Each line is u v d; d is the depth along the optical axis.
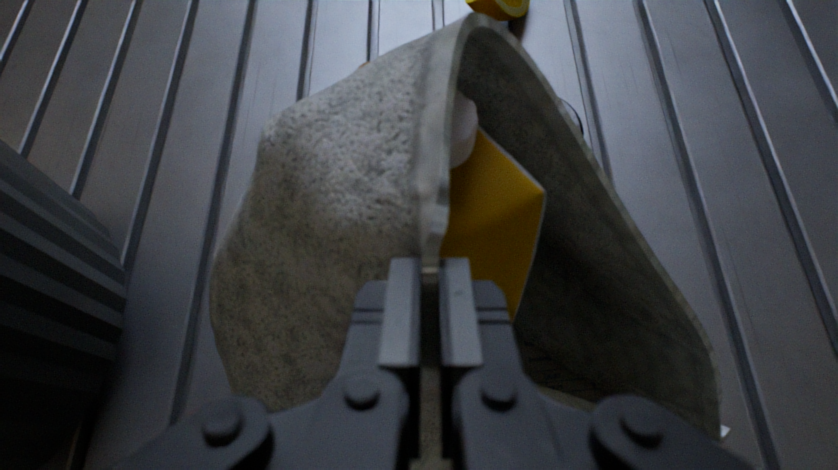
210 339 0.321
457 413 0.073
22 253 0.237
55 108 0.419
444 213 0.109
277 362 0.182
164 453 0.064
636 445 0.064
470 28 0.133
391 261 0.108
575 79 0.388
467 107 0.134
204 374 0.312
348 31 0.430
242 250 0.165
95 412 0.319
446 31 0.132
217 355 0.316
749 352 0.292
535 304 0.304
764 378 0.285
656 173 0.347
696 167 0.346
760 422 0.282
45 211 0.266
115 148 0.395
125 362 0.319
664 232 0.328
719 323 0.300
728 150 0.350
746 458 0.268
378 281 0.109
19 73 0.440
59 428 0.274
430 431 0.248
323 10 0.444
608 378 0.275
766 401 0.280
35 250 0.245
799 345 0.291
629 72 0.387
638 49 0.396
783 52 0.383
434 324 0.106
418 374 0.080
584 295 0.292
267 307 0.169
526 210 0.131
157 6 0.464
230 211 0.361
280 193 0.141
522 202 0.131
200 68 0.425
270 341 0.178
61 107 0.419
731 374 0.287
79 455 0.303
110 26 0.457
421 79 0.127
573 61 0.396
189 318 0.330
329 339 0.164
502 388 0.071
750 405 0.290
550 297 0.307
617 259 0.207
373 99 0.133
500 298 0.102
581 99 0.379
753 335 0.295
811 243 0.316
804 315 0.298
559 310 0.303
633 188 0.343
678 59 0.388
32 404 0.251
